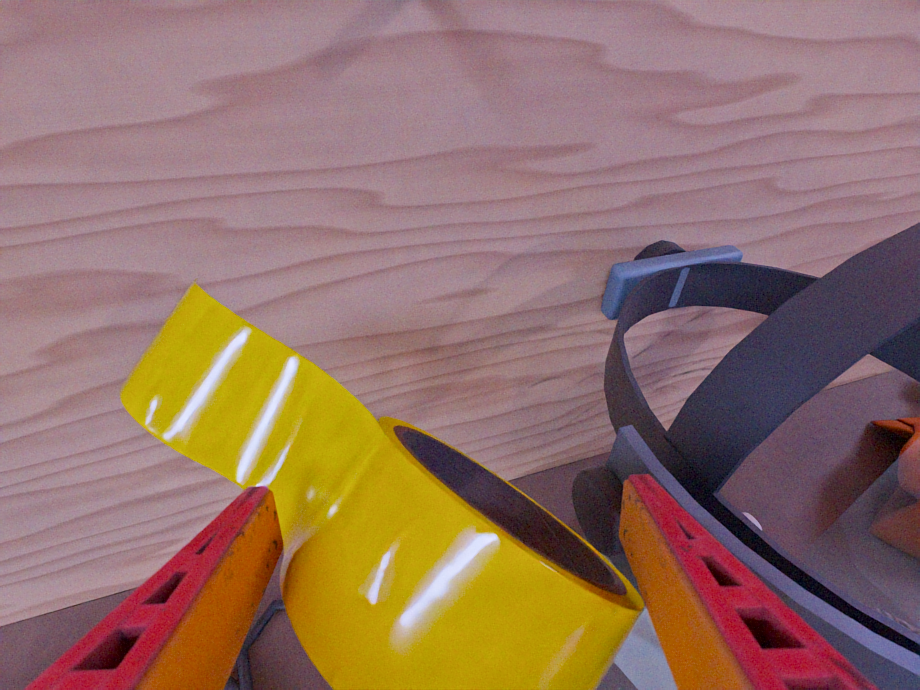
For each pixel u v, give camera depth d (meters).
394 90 0.182
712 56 0.216
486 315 0.269
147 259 0.191
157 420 0.114
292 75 0.168
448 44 0.178
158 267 0.194
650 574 0.081
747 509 0.374
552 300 0.278
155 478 0.263
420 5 0.168
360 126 0.186
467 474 0.133
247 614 0.082
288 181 0.190
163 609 0.065
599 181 0.238
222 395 0.116
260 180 0.186
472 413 0.319
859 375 0.487
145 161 0.170
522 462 0.378
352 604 0.078
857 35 0.235
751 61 0.224
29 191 0.164
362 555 0.080
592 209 0.247
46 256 0.178
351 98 0.179
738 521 0.145
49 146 0.158
